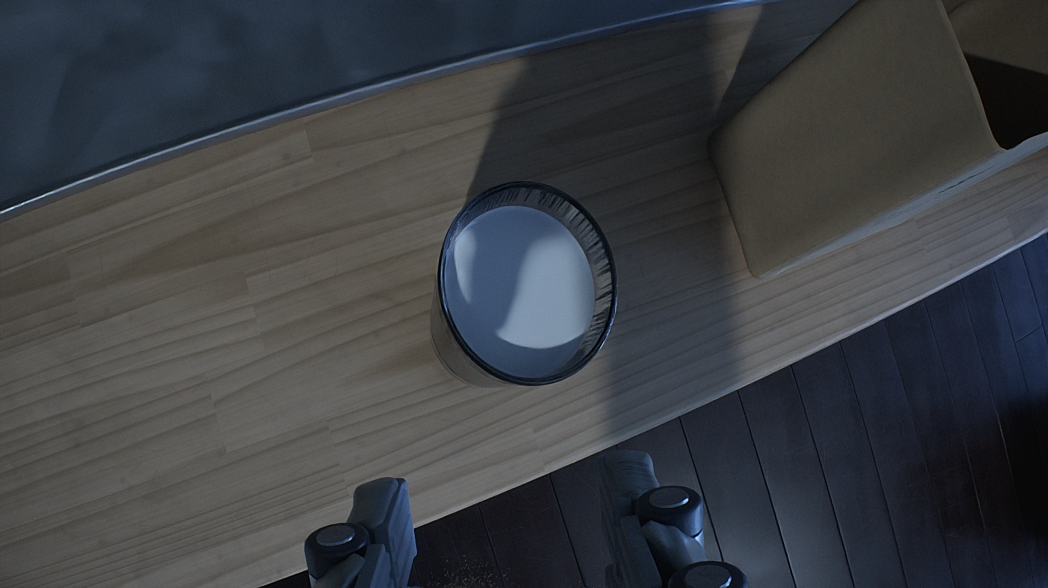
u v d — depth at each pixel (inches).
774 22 21.99
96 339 16.28
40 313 16.04
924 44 12.98
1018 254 68.95
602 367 18.91
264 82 18.06
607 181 19.78
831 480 59.53
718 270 20.09
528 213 15.64
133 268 16.75
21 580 14.92
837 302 20.82
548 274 15.52
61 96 16.82
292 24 18.47
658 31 20.95
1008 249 22.93
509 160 19.27
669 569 6.27
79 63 17.05
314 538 7.07
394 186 18.49
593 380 18.81
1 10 16.74
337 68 18.54
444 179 18.81
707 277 19.98
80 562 15.36
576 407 18.60
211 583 16.01
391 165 18.56
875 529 59.79
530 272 15.44
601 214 19.59
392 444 17.47
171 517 16.05
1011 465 64.52
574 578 53.58
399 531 7.57
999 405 65.20
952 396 63.89
